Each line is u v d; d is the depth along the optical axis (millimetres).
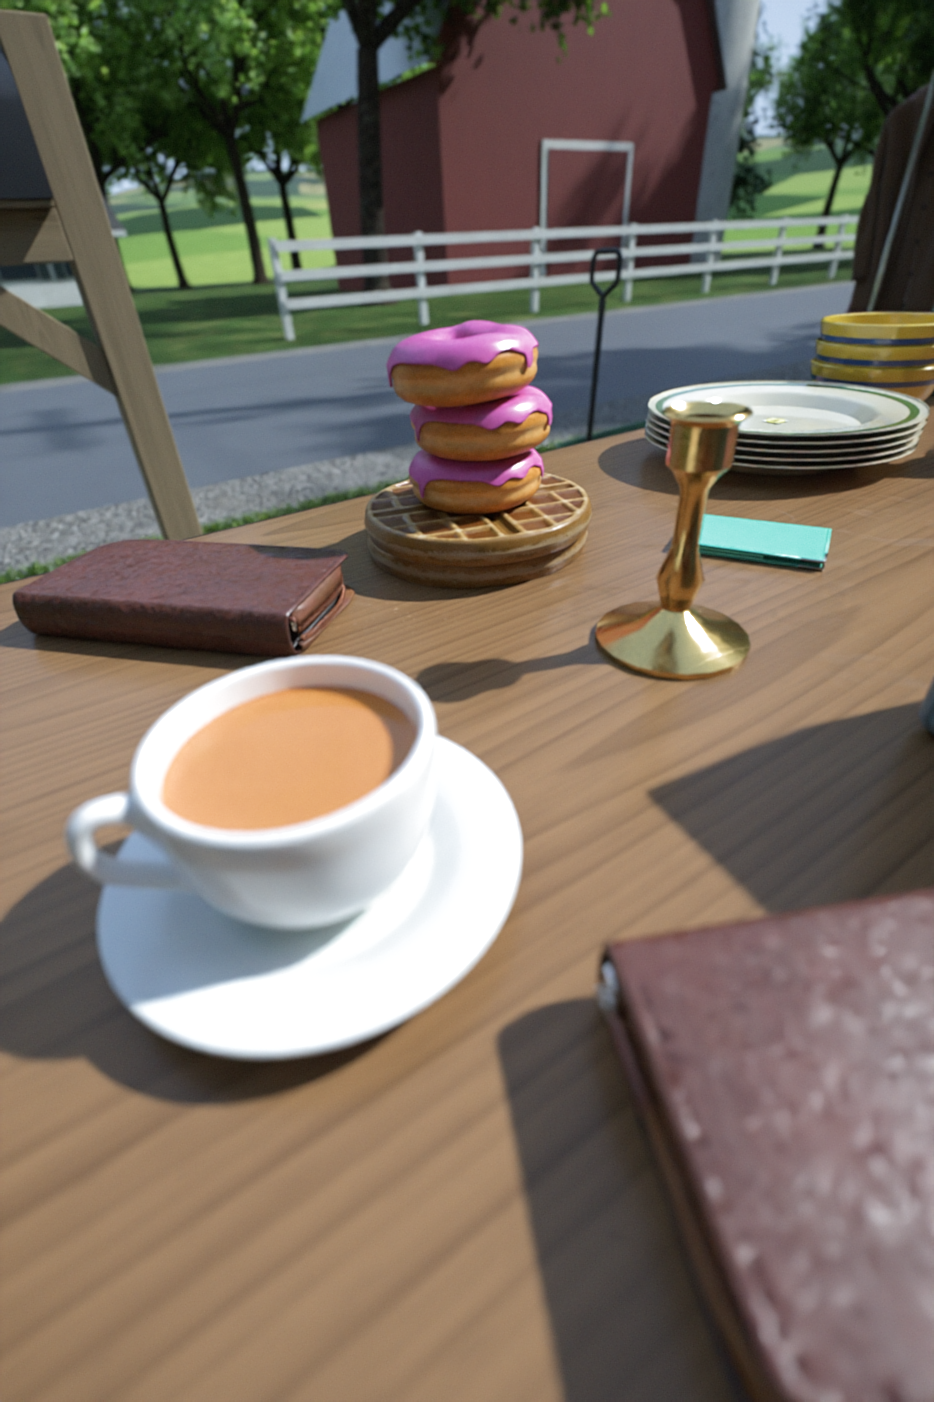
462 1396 130
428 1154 166
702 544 469
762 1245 123
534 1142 167
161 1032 178
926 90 2573
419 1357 135
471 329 429
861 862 236
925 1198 127
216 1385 133
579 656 364
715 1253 133
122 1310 144
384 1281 146
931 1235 123
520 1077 180
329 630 404
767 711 313
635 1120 170
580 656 364
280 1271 148
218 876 172
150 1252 152
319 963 203
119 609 383
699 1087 146
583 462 691
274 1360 136
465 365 381
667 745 296
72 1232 156
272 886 173
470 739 307
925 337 691
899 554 456
